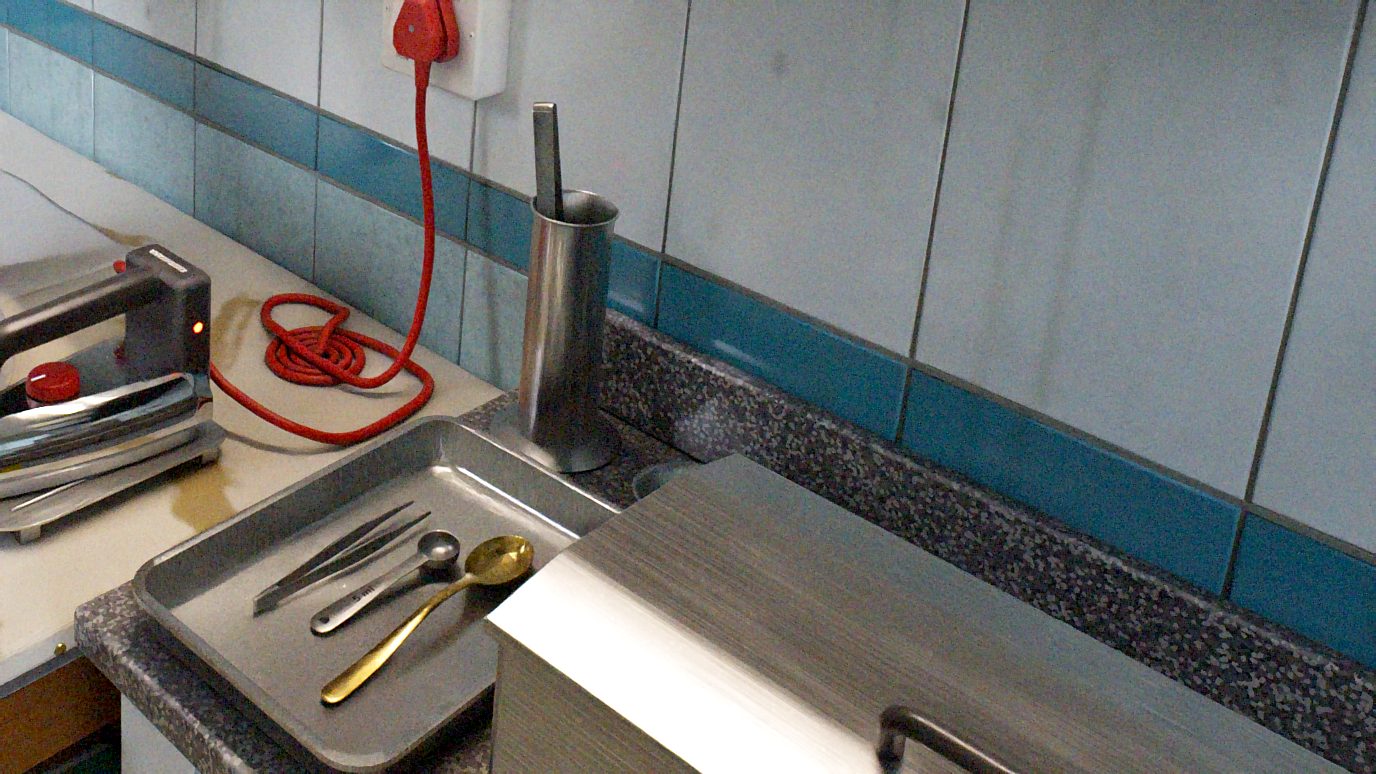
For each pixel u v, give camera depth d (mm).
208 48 1490
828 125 966
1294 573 792
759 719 566
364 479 996
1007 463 907
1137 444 845
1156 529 844
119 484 1040
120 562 984
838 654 599
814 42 964
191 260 1442
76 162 1678
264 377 1229
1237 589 816
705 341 1069
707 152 1042
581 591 634
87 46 1672
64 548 996
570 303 1028
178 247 1469
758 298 1031
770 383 1032
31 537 999
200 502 1054
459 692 824
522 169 1182
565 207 1072
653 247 1093
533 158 1171
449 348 1282
